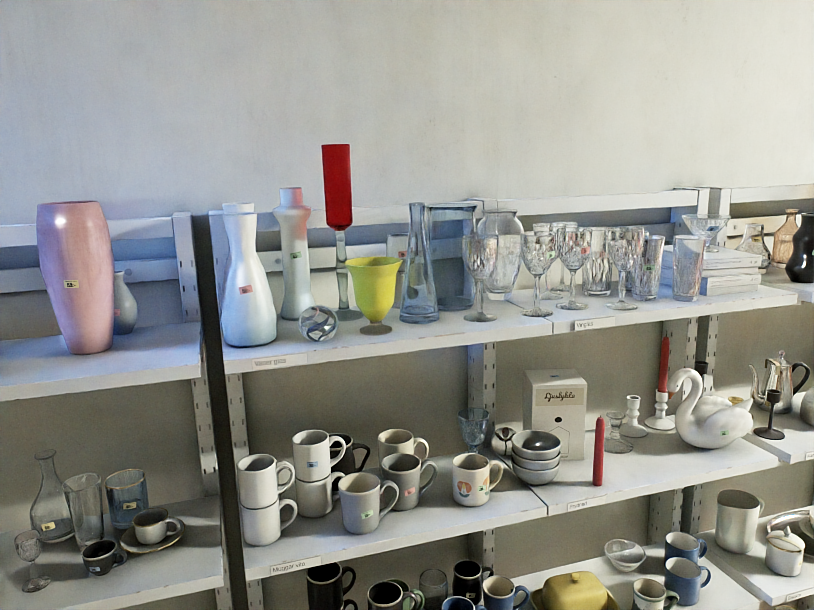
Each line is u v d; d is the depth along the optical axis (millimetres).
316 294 1418
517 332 1156
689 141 1628
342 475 1275
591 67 1499
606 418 1745
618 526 1846
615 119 1549
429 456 1600
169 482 1411
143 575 1089
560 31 1456
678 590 1515
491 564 1611
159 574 1091
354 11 1310
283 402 1451
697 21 1558
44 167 1202
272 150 1321
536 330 1168
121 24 1189
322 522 1232
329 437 1258
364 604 1639
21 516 1331
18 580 1085
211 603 1507
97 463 1354
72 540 1196
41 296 1250
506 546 1737
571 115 1511
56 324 1269
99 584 1069
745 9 1592
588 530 1815
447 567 1693
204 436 1311
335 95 1336
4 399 920
